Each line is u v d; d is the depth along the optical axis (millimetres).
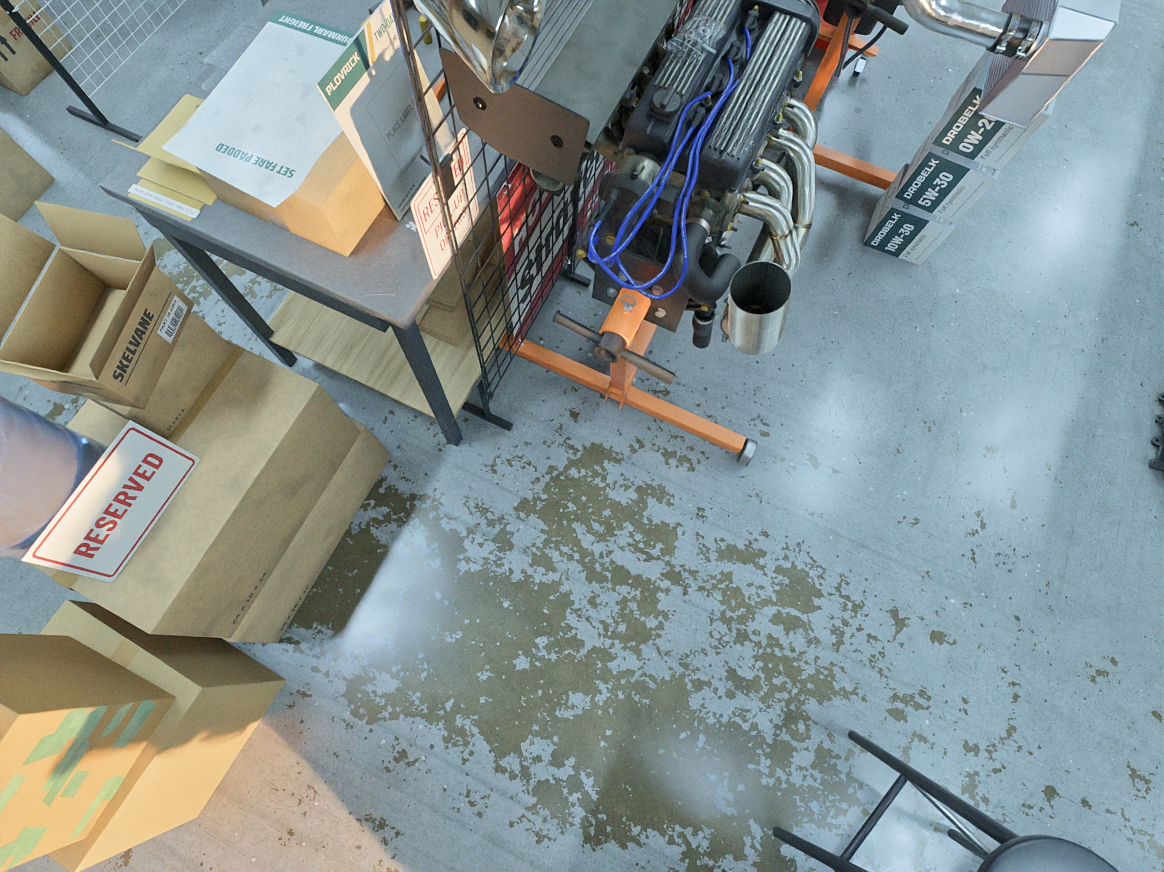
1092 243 2454
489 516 2037
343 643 1896
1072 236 2464
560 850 1725
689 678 1883
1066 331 2317
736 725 1842
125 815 1363
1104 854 1750
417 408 1946
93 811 1288
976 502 2087
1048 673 1909
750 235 2433
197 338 1373
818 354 2263
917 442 2156
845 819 1765
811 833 1752
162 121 1359
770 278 971
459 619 1926
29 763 1052
